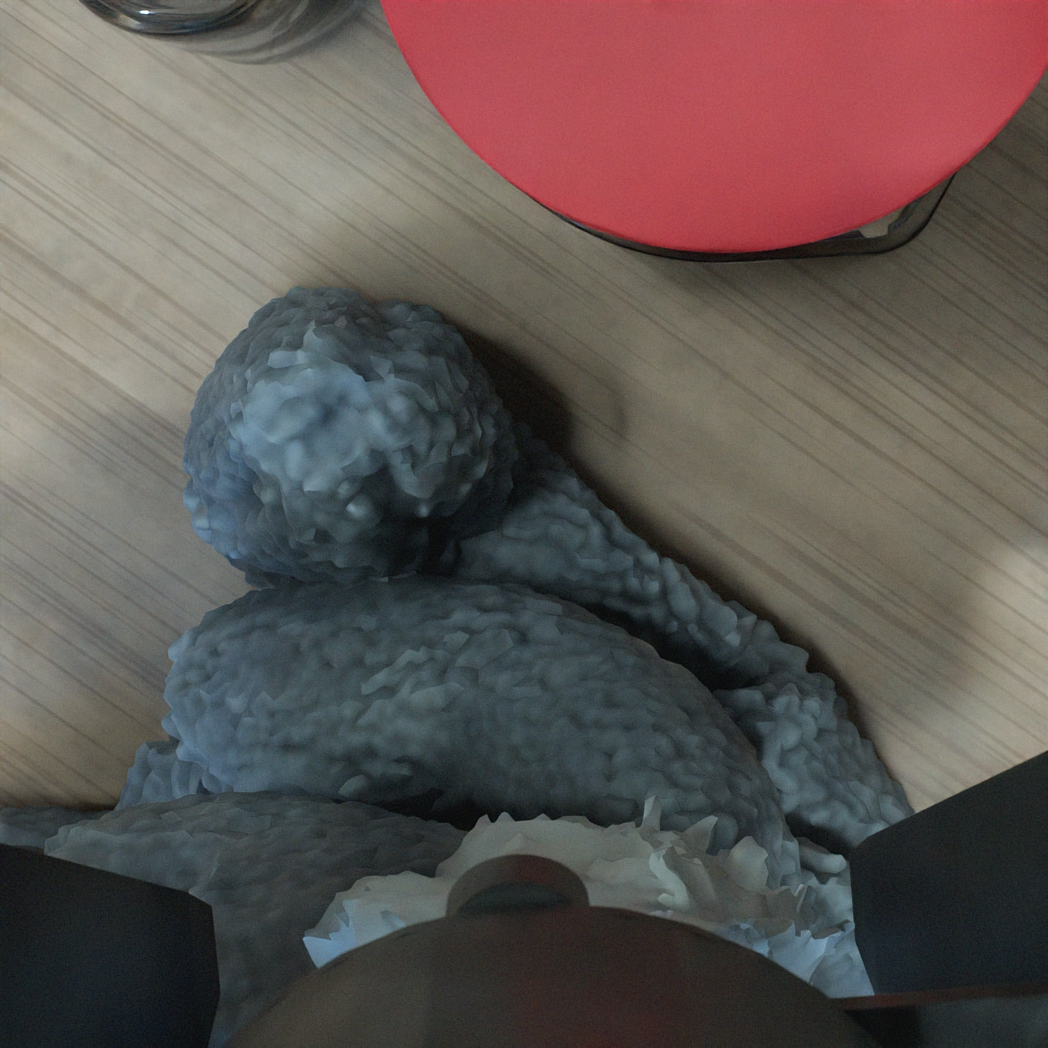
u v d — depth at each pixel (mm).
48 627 411
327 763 350
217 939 255
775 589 400
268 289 399
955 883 201
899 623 399
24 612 411
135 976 210
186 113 395
